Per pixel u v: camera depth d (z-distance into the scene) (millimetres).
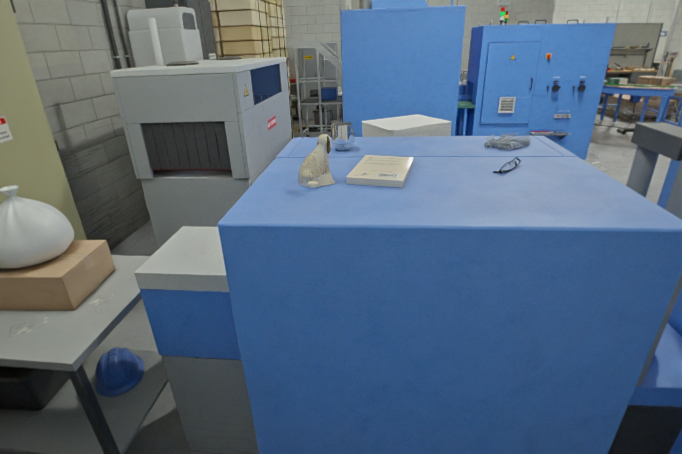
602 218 813
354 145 1454
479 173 1109
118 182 4002
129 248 3939
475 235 806
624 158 6217
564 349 905
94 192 3667
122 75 2822
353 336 951
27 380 1658
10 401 1725
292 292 914
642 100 8795
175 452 1923
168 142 3020
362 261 860
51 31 3124
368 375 1001
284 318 949
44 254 1497
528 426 1022
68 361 1255
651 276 805
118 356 1876
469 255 827
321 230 838
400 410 1043
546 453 1059
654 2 13735
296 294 915
